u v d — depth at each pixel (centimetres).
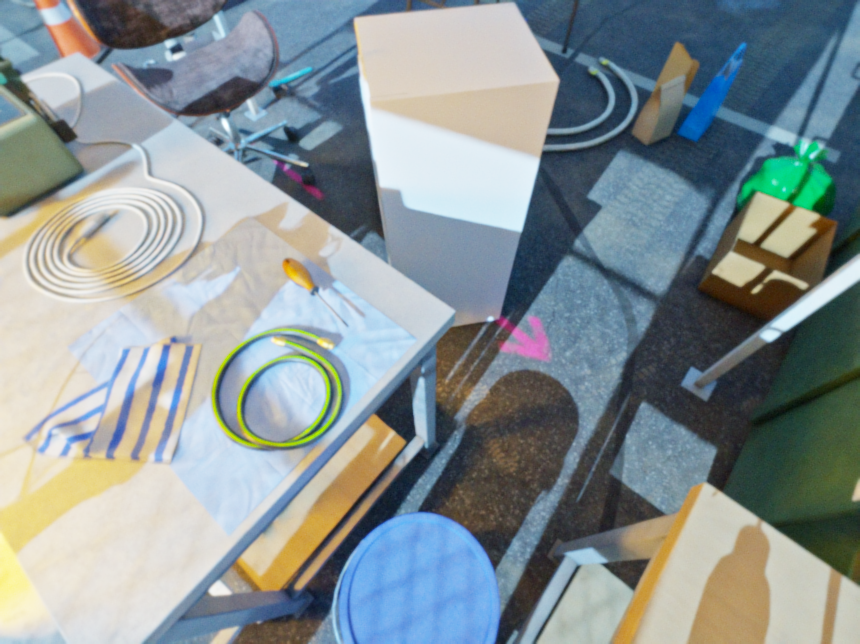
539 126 91.4
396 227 109.8
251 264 77.5
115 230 82.2
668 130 209.8
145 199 85.6
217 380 64.8
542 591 116.2
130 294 74.4
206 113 151.1
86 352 68.7
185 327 70.9
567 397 144.3
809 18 270.6
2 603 56.9
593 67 244.9
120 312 72.6
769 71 241.1
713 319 159.2
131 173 90.4
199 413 63.4
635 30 265.3
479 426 139.5
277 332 69.0
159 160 92.4
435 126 87.1
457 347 154.3
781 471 100.6
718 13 275.0
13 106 79.3
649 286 167.1
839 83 234.6
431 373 85.6
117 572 53.2
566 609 99.9
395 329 70.3
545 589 104.8
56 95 105.1
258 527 57.5
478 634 81.5
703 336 155.6
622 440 136.7
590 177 198.7
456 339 156.0
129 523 56.0
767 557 53.3
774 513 92.7
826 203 167.4
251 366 67.2
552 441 136.8
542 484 130.2
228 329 70.7
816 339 128.8
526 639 98.8
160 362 66.9
